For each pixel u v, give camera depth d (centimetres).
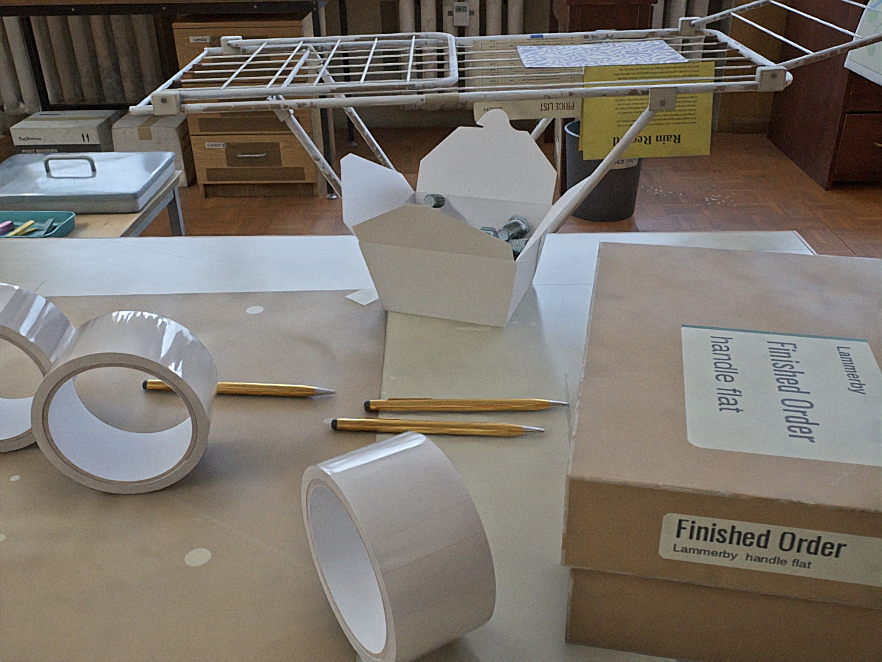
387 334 66.2
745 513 33.7
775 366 41.8
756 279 50.5
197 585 43.2
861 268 51.5
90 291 74.0
